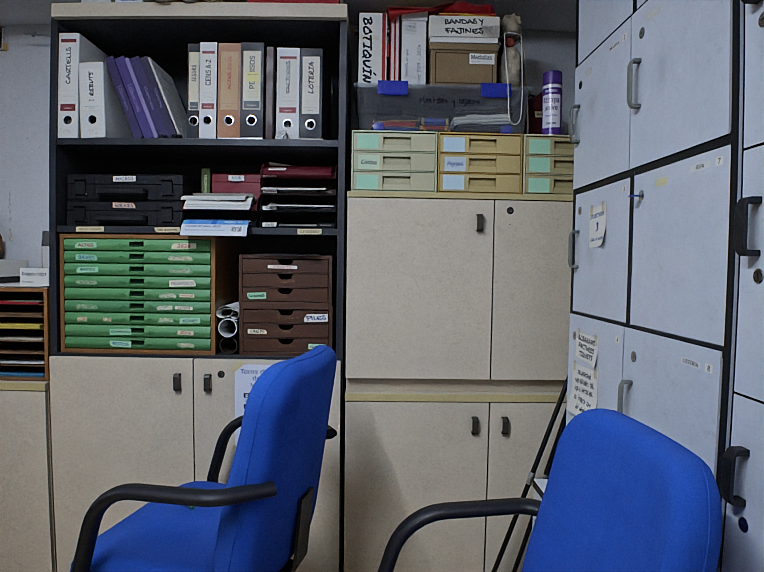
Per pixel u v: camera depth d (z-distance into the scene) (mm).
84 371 1753
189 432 1769
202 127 1757
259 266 1784
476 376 1779
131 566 1170
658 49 1082
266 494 1097
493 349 1776
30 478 1766
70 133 1748
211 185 1911
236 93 1759
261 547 1148
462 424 1785
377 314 1763
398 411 1779
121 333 1775
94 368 1754
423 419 1782
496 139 1757
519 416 1787
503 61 1815
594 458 957
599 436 957
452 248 1758
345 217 1847
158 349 1795
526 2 1902
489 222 1757
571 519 980
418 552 1802
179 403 1764
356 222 1749
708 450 905
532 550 1067
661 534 714
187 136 1769
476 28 1778
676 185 1027
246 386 1764
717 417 884
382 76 1815
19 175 2122
